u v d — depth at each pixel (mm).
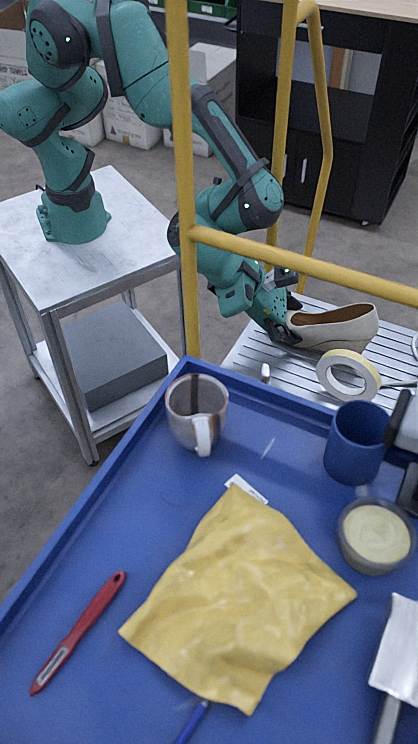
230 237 833
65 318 2330
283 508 809
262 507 783
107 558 767
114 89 964
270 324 1137
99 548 776
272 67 2742
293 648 640
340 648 690
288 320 1211
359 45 2146
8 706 656
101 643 698
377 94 2237
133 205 1614
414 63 2105
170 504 816
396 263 2520
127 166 3074
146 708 652
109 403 1855
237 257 1056
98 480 809
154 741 632
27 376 2134
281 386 1157
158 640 695
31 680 673
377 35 2097
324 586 712
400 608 690
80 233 1489
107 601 719
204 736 634
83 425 1722
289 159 2598
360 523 751
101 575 752
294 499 818
